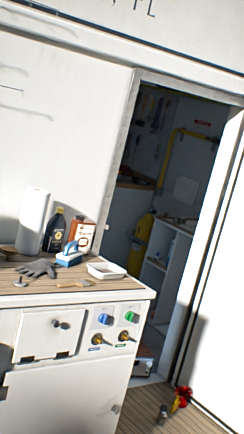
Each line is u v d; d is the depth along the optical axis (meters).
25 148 2.424
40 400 2.166
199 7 2.767
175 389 3.336
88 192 2.707
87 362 2.255
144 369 3.494
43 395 2.167
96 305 2.210
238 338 3.114
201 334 3.322
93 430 2.411
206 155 4.742
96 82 2.534
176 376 3.468
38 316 2.034
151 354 3.524
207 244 3.358
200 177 4.783
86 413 2.349
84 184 2.677
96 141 2.639
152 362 3.496
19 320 2.004
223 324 3.199
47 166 2.521
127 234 5.080
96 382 2.325
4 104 2.301
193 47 2.817
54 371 2.161
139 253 5.052
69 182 2.621
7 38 2.219
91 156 2.650
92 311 2.207
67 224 2.693
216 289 3.250
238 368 3.105
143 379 3.508
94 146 2.641
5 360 2.024
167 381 3.562
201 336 3.322
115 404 2.444
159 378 3.572
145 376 3.511
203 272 3.337
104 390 2.371
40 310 2.047
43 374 2.131
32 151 2.450
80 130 2.565
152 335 4.191
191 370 3.370
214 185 3.329
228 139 3.264
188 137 4.912
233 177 3.197
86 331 2.223
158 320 4.348
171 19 2.682
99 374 2.320
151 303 4.633
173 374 3.569
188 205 4.875
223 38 2.925
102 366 2.316
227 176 3.269
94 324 2.234
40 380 2.132
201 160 4.783
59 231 2.519
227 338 3.173
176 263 4.261
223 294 3.209
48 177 2.542
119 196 4.968
